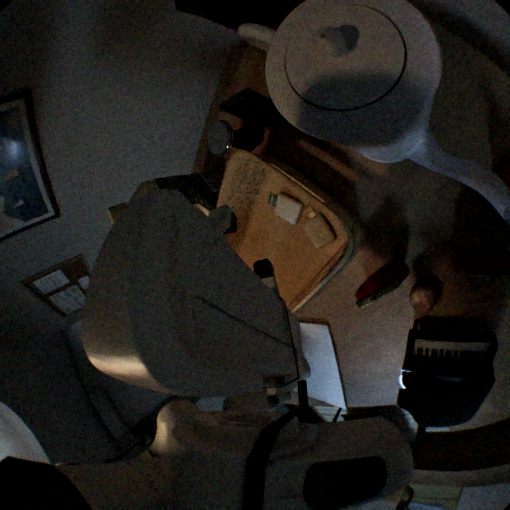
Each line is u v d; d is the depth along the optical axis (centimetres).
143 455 24.3
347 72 6.9
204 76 62.6
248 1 8.7
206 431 7.1
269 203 37.1
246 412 11.7
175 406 31.5
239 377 5.8
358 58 6.0
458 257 15.2
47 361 144.2
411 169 18.4
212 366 5.1
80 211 75.5
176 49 44.5
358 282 30.2
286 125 28.2
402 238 22.6
